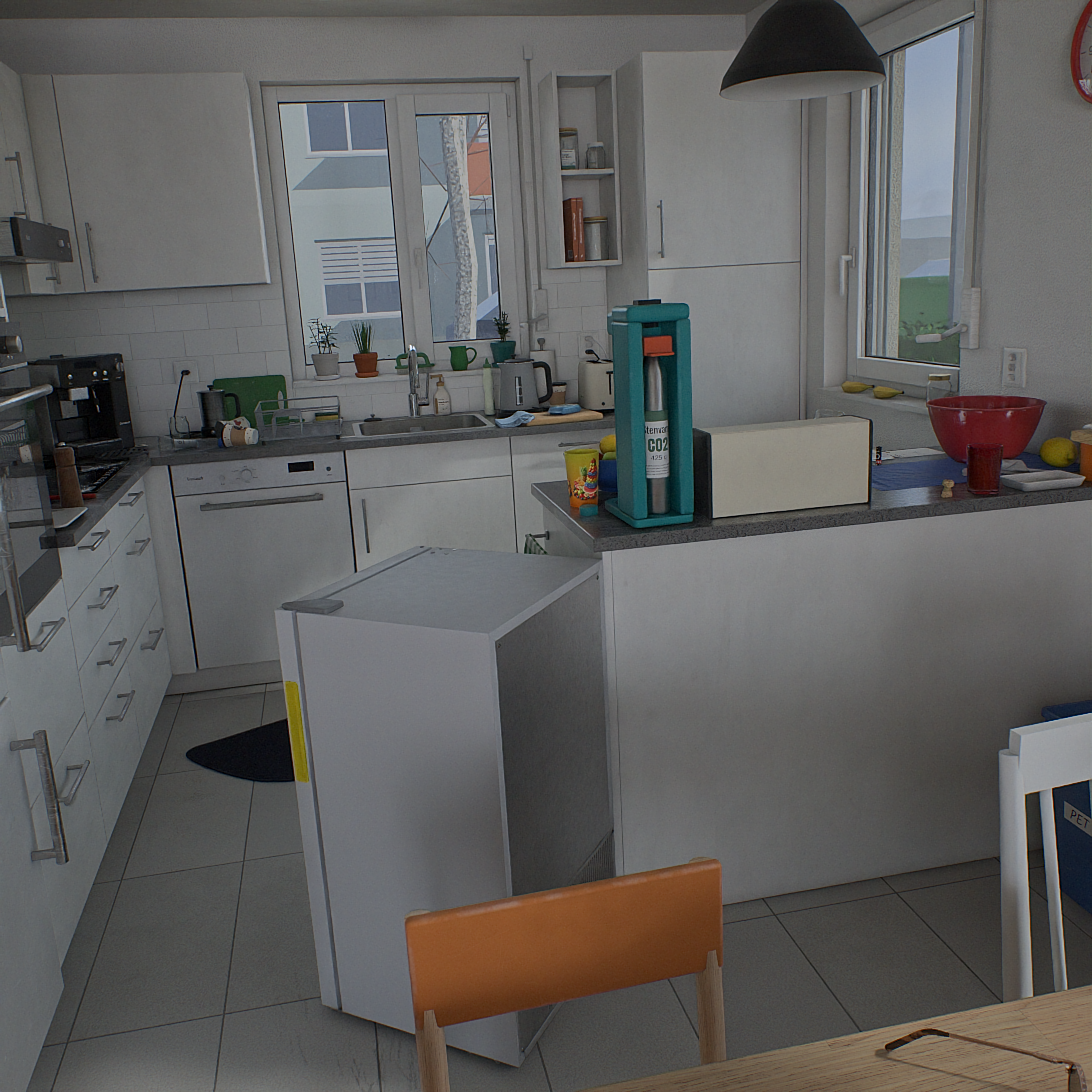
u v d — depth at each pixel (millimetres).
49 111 3500
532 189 4216
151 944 2363
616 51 4164
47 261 3168
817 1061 908
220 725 3555
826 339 3856
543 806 1938
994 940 2216
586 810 2124
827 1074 893
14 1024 1739
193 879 2619
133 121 3559
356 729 1887
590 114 4178
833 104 3665
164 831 2864
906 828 2445
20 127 3397
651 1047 1964
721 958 1139
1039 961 2143
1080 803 2263
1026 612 2380
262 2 3678
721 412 3980
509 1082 1897
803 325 3971
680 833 2321
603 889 1083
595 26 4127
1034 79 2620
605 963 1103
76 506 2672
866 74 2362
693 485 2172
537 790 1910
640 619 2185
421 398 4233
